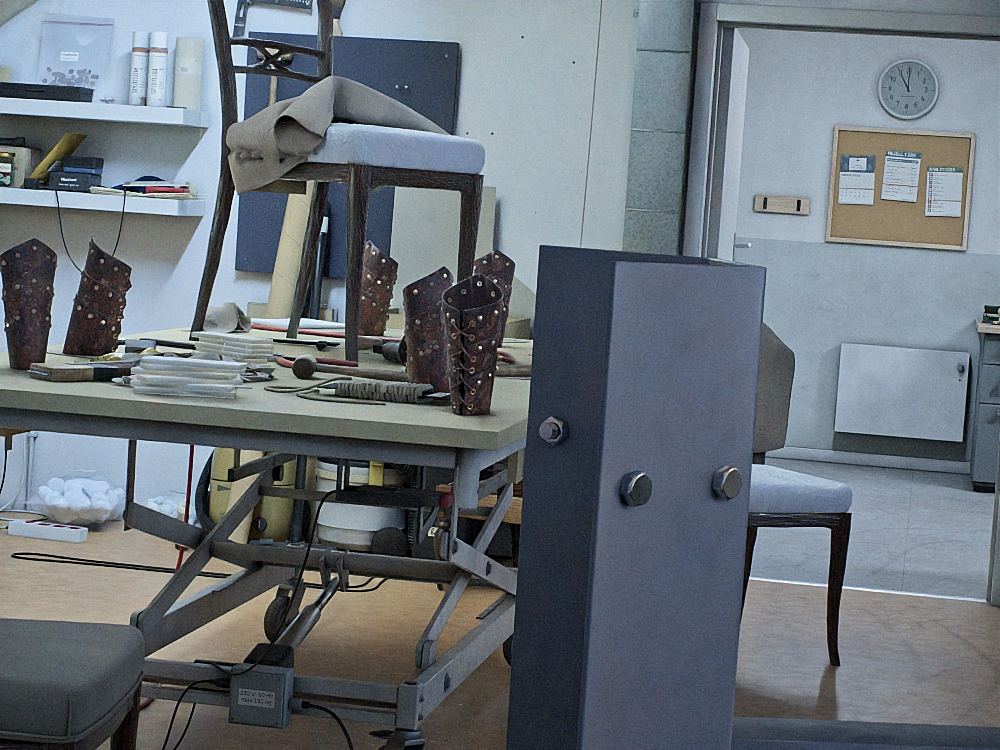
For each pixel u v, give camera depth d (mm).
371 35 7292
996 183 10591
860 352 10675
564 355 1282
